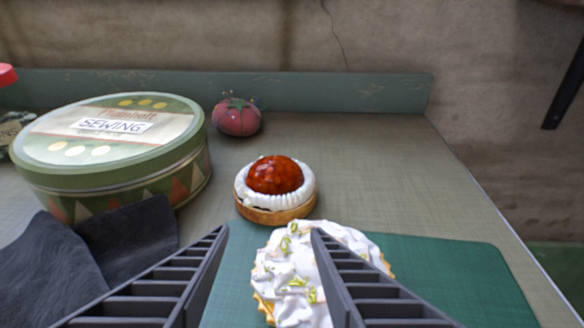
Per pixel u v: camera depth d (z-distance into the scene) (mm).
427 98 456
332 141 403
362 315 85
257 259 217
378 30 429
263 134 419
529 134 508
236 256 247
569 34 423
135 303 81
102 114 315
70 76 458
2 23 443
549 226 619
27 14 435
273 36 439
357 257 119
